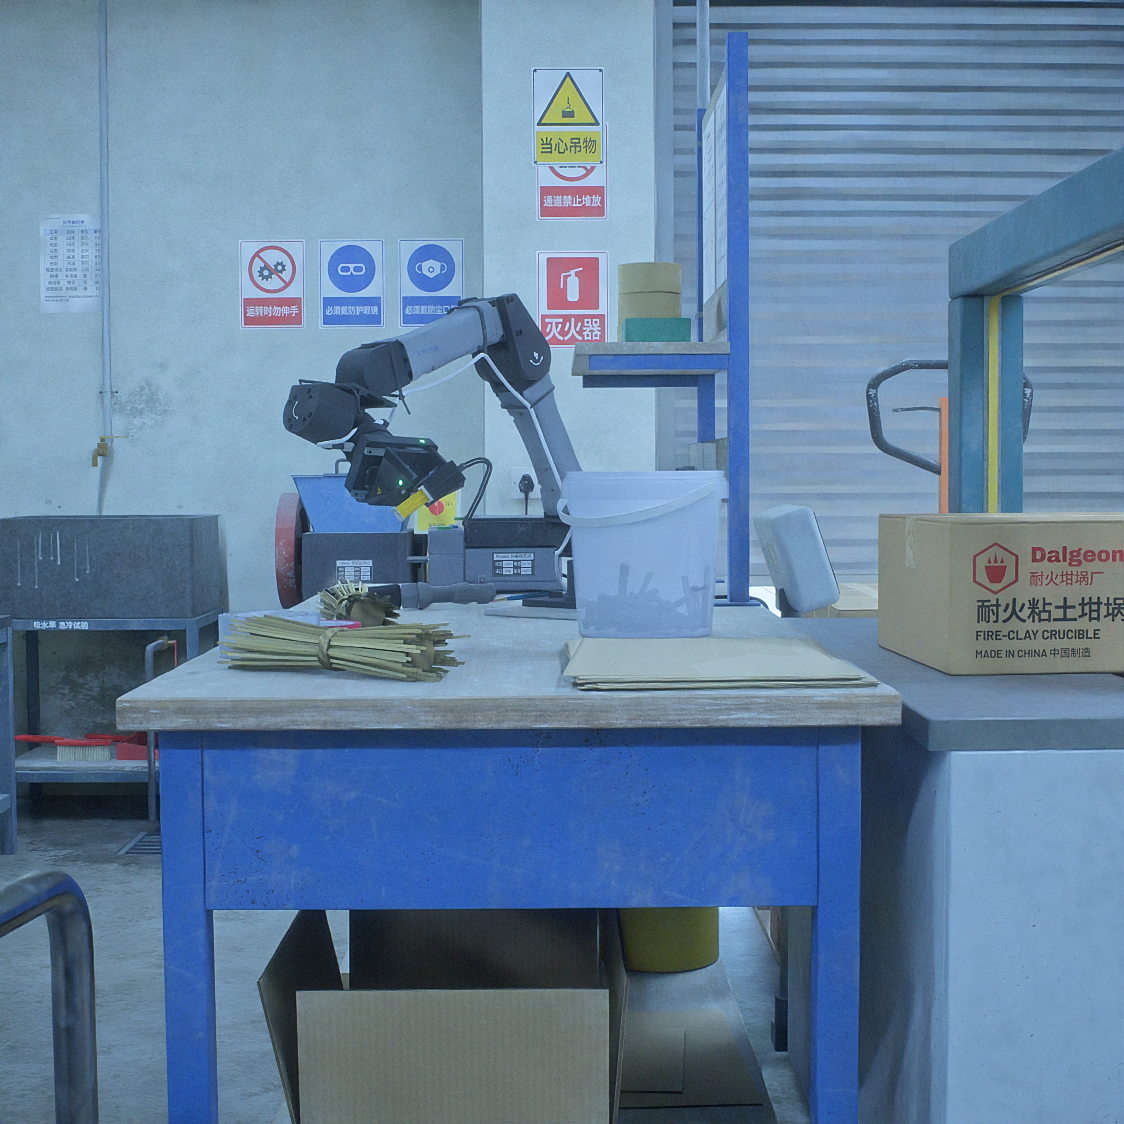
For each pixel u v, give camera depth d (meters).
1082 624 1.850
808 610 2.728
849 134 5.201
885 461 5.226
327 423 2.053
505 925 2.126
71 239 5.237
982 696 1.677
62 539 4.836
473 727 1.552
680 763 1.585
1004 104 5.211
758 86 5.207
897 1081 1.777
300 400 2.062
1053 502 5.227
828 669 1.639
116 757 5.039
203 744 1.581
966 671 1.845
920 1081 1.664
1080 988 1.548
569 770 1.585
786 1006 2.858
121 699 1.549
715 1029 2.543
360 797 1.585
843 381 5.221
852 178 5.208
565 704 1.552
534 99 4.751
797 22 5.206
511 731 1.583
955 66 5.204
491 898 1.591
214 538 5.156
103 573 4.842
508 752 1.584
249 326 5.255
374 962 2.121
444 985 2.120
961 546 1.838
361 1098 1.698
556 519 2.399
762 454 5.228
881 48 5.197
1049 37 5.208
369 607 2.130
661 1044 2.464
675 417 5.214
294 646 1.723
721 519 5.227
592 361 2.560
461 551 2.856
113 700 5.310
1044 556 1.844
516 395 2.282
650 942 2.840
